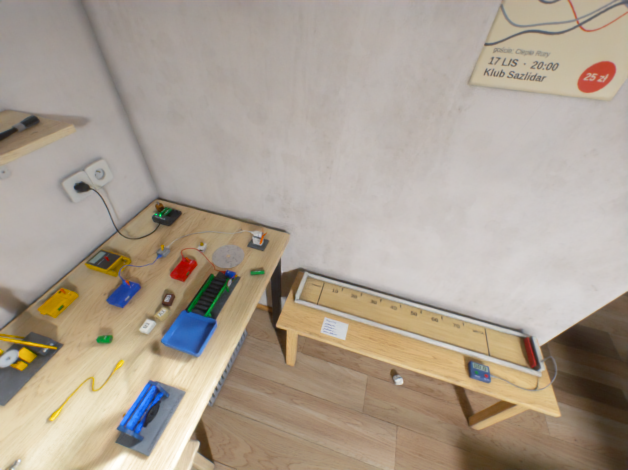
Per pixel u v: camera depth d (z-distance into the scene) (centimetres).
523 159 76.5
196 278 98.8
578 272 95.2
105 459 63.4
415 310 124.9
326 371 153.1
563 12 56.6
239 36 76.2
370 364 157.3
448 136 77.9
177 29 79.6
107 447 64.8
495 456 131.8
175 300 92.2
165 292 94.0
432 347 114.2
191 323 86.6
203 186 119.2
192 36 79.7
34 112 78.0
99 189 102.1
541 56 61.7
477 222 93.3
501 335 119.2
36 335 78.1
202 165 111.3
